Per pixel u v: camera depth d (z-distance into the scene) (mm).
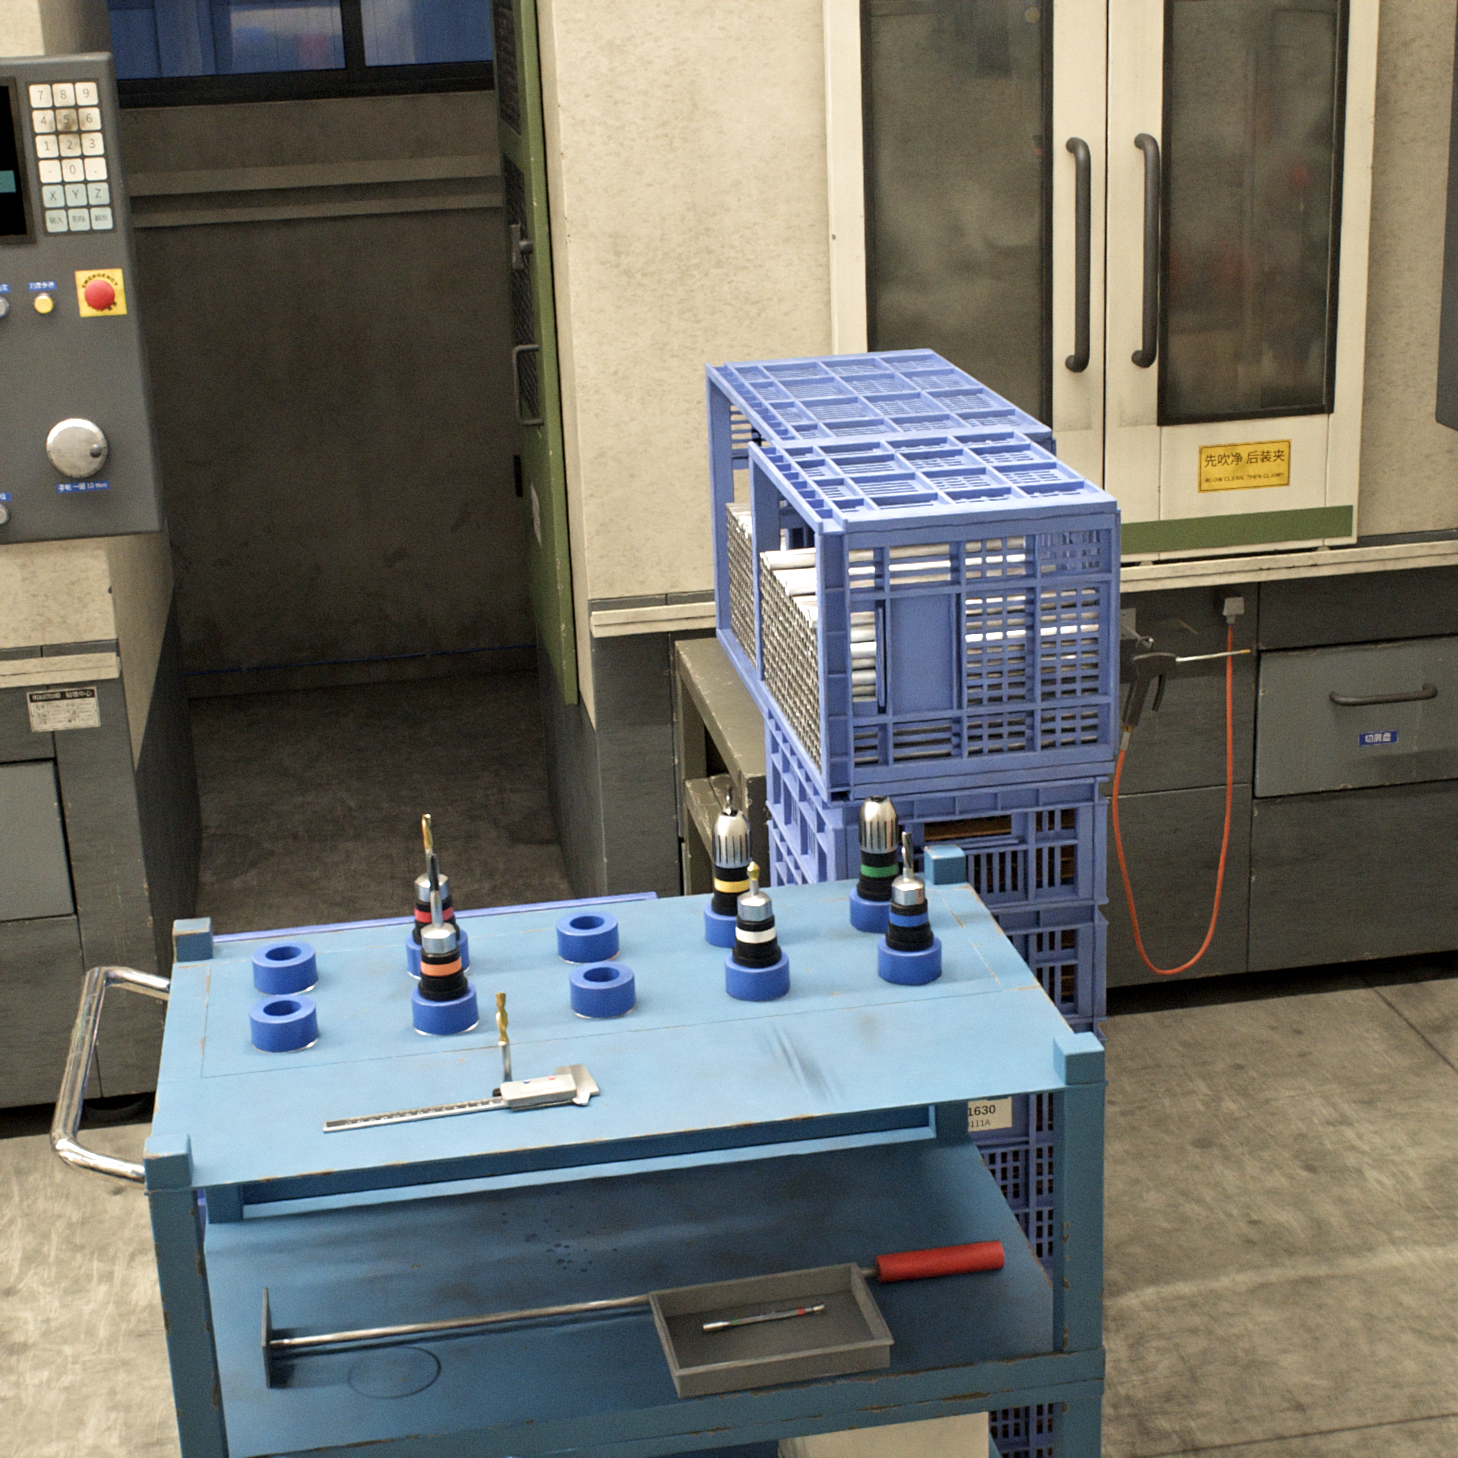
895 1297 2278
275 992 2283
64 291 3228
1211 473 3743
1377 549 3816
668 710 3759
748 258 3565
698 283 3564
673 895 3855
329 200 5683
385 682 6050
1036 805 2546
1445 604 3922
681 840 4000
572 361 3592
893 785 2505
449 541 5978
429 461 5909
